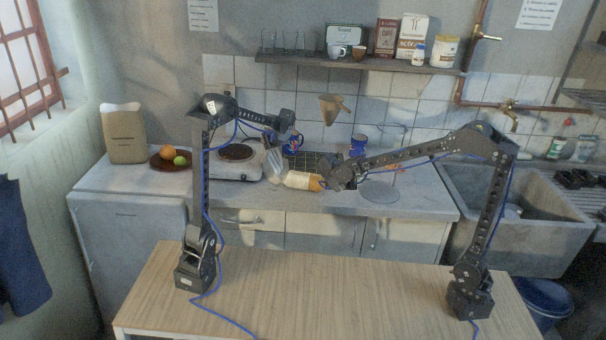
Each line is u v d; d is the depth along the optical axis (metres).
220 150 1.722
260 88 1.861
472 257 1.065
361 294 1.192
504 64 1.771
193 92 1.880
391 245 1.672
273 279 1.224
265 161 1.641
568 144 1.970
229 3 1.668
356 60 1.618
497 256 1.648
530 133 1.944
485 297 1.083
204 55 1.786
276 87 1.851
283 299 1.158
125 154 1.768
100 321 2.013
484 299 1.087
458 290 1.131
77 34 1.644
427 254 1.693
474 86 1.828
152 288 1.165
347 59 1.644
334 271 1.270
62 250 1.635
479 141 0.923
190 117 0.981
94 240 1.678
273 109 1.914
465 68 1.754
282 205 1.527
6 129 1.426
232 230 1.652
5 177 1.144
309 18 1.691
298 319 1.100
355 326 1.091
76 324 1.782
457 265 1.091
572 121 1.905
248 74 1.827
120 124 1.692
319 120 1.938
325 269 1.275
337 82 1.835
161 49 1.777
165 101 1.908
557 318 1.982
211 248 1.135
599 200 1.745
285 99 1.886
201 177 1.020
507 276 1.297
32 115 1.561
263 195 1.560
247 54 1.778
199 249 1.124
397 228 1.622
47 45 1.521
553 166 1.970
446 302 1.185
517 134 1.949
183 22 1.713
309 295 1.177
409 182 1.714
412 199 1.598
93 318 1.937
